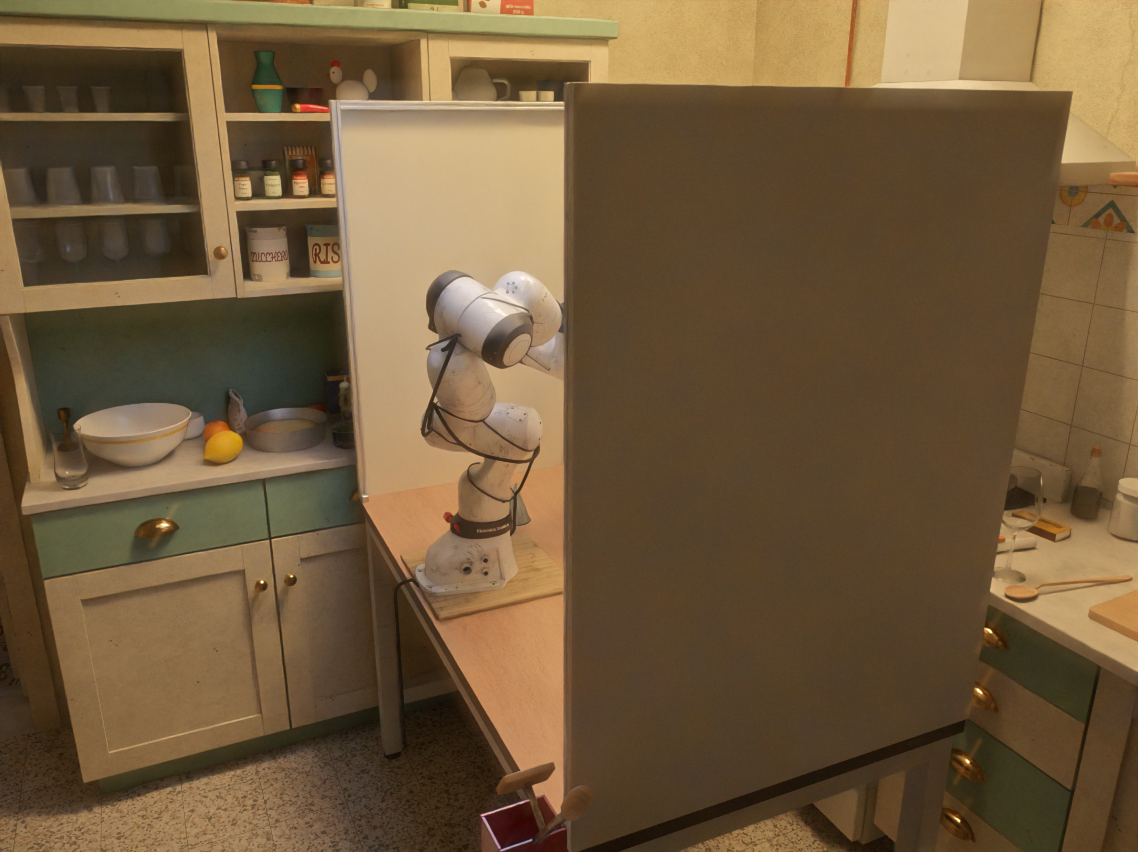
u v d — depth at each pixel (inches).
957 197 47.34
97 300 87.36
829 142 43.13
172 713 97.04
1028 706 70.41
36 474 89.63
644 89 38.57
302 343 108.81
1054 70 85.33
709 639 49.20
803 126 42.29
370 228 88.39
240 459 95.78
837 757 56.45
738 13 121.52
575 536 43.71
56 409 99.51
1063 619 67.06
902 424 50.45
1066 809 68.54
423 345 93.99
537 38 98.21
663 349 42.69
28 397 90.06
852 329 47.02
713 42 121.18
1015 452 93.02
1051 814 69.82
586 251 39.64
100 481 89.96
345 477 97.41
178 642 95.10
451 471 99.43
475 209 92.09
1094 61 81.78
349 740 107.60
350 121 84.82
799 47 115.96
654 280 41.43
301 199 95.30
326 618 101.53
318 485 96.38
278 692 101.27
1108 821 65.57
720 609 48.90
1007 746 73.01
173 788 99.88
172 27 83.59
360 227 87.97
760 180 42.19
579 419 41.93
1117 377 83.41
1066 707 67.35
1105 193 82.04
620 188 39.43
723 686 50.66
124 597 91.40
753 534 48.31
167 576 92.33
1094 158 77.51
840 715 55.42
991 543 56.55
